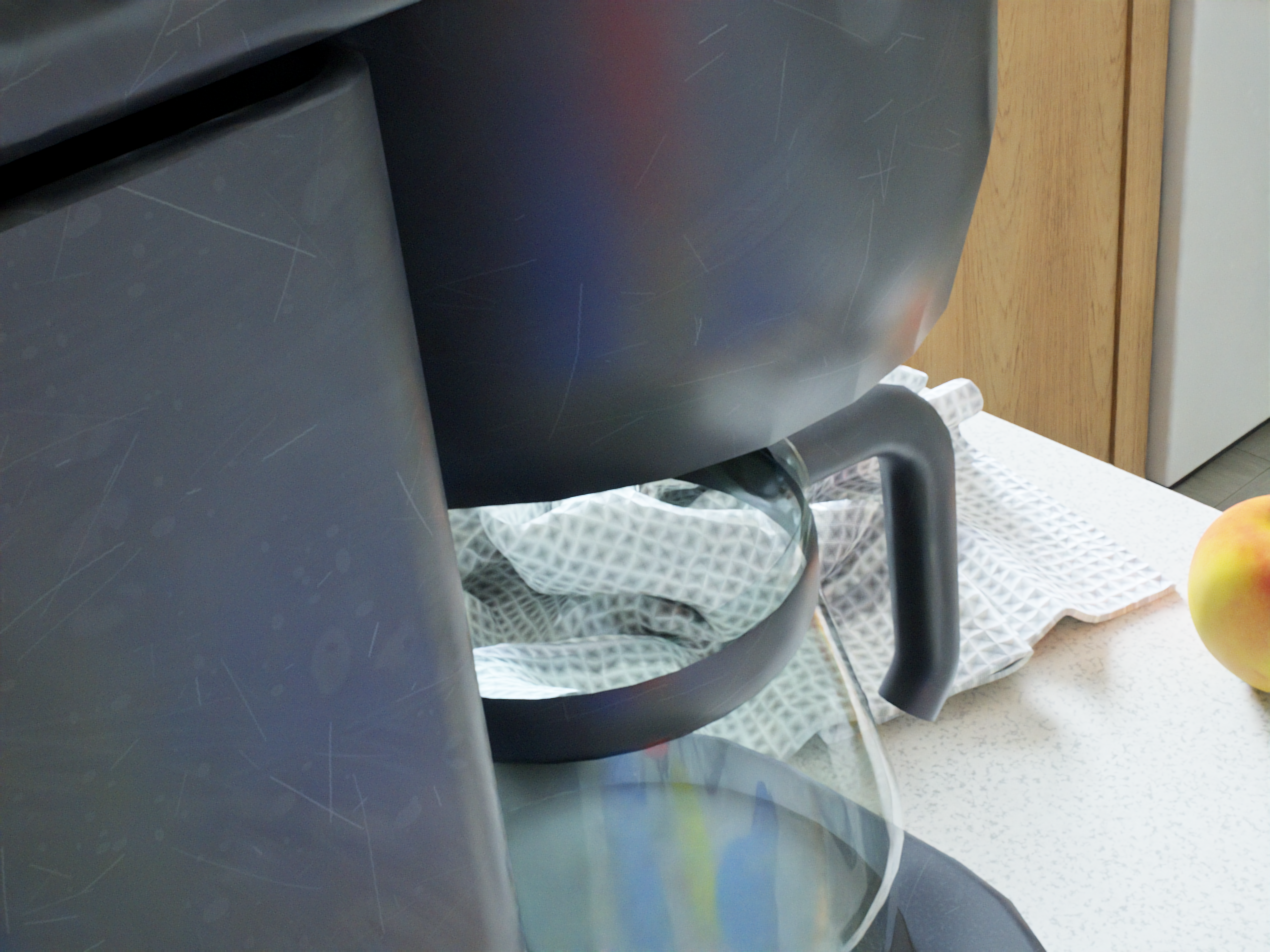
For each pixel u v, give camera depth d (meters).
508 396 0.270
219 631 0.204
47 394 0.179
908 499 0.437
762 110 0.258
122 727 0.199
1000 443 0.711
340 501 0.210
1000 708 0.584
